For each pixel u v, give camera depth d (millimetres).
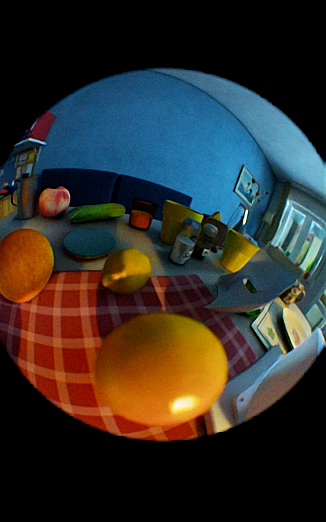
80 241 158
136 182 877
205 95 368
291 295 216
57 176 550
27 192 114
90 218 242
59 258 126
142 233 295
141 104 438
